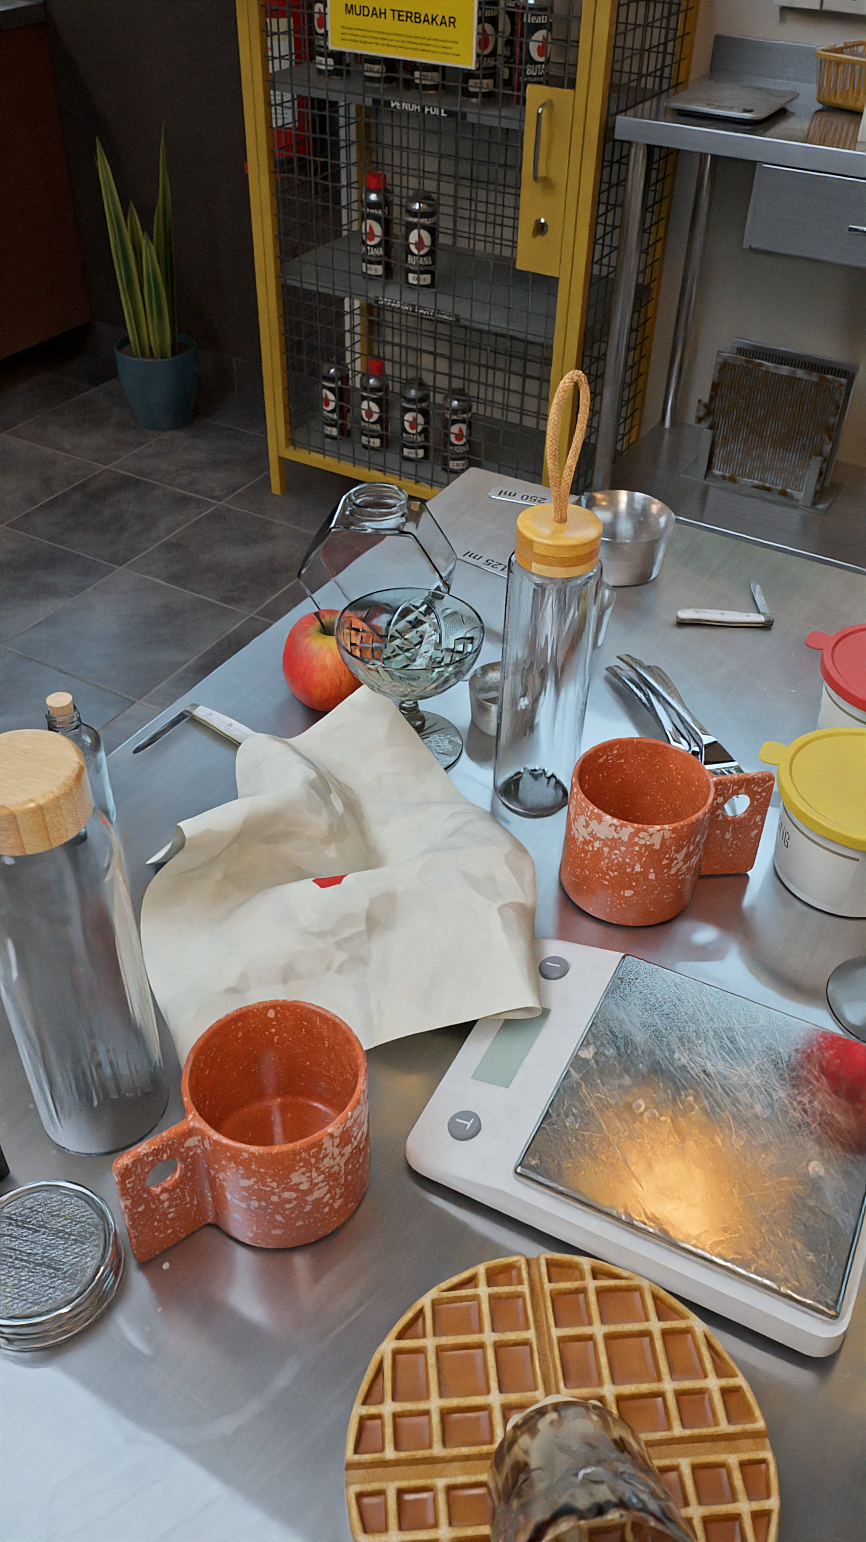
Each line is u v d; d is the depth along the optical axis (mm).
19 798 464
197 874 709
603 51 1943
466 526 1112
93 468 2917
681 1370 523
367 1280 563
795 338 2457
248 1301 554
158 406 3019
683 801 755
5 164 2967
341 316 2844
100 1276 539
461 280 2525
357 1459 488
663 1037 632
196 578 2545
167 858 733
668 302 2546
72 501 2789
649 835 687
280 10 2460
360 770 836
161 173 2763
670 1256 550
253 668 933
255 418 3157
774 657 962
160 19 2770
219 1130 613
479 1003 647
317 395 2875
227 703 898
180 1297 554
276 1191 539
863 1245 557
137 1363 531
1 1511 486
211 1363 532
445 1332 534
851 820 705
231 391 3279
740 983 705
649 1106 599
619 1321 539
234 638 2378
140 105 2925
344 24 2132
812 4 2095
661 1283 555
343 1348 539
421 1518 477
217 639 2374
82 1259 567
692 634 985
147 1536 480
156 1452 504
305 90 2276
